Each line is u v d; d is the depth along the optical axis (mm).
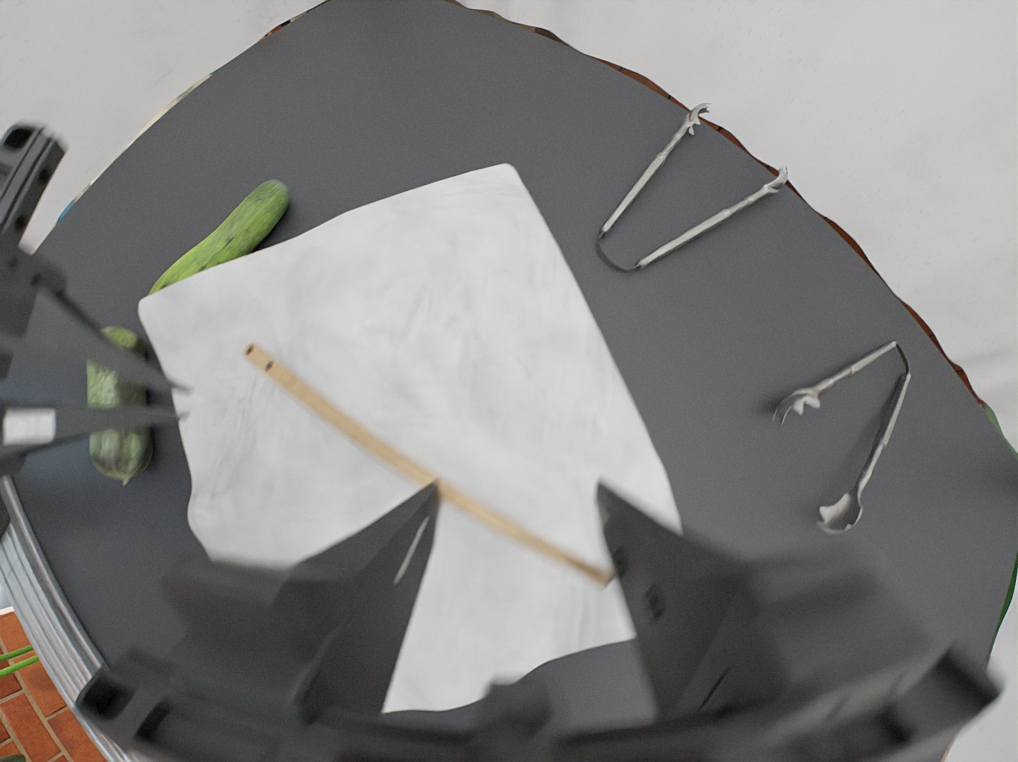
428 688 188
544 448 244
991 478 249
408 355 261
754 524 241
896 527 238
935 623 212
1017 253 169
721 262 292
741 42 239
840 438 258
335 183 299
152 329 226
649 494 236
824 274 297
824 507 242
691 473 250
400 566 84
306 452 228
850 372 252
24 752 346
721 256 293
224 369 253
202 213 293
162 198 299
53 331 65
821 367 273
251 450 225
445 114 323
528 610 218
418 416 251
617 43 330
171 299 226
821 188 294
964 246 205
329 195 296
